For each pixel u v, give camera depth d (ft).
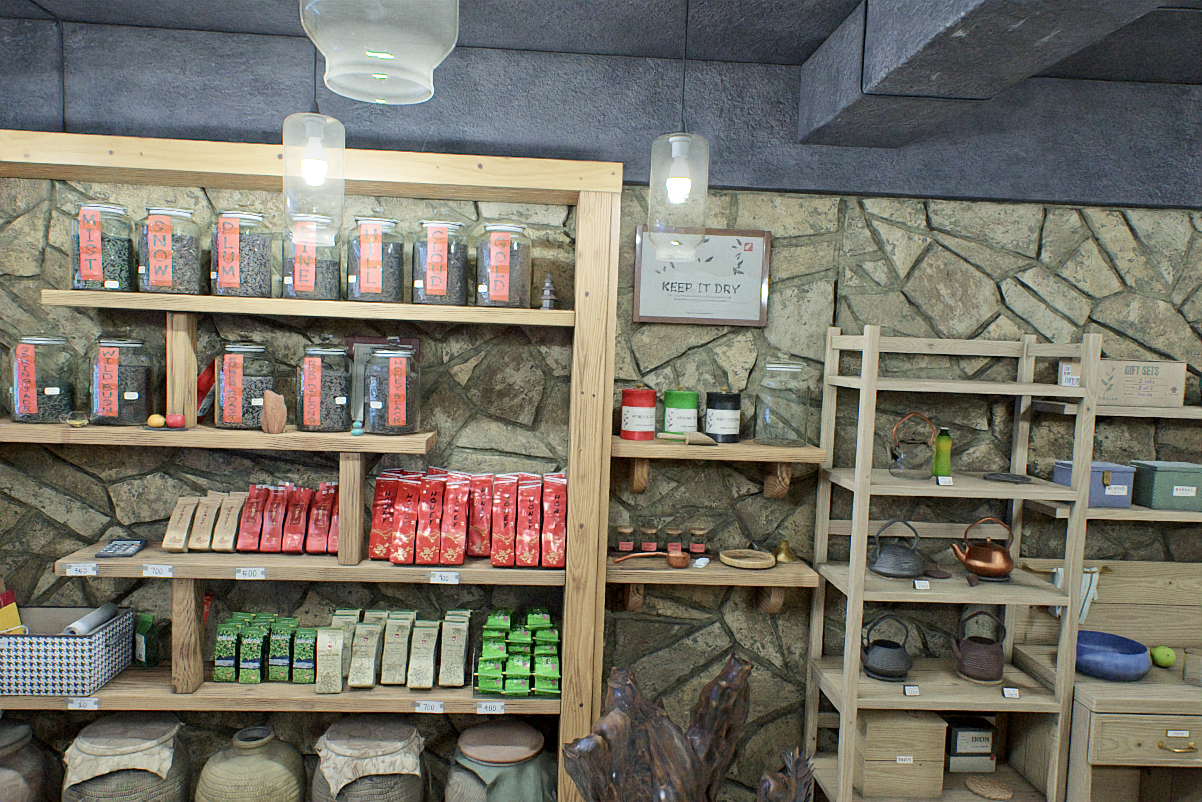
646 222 9.145
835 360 9.220
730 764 9.713
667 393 8.942
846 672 8.396
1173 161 9.231
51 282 8.904
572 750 7.476
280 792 8.437
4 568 9.123
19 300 8.963
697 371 9.353
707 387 9.362
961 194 9.140
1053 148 9.152
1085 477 8.338
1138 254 9.467
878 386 8.169
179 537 8.569
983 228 9.346
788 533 9.540
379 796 8.324
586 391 8.241
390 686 8.722
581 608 8.406
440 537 8.584
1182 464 9.251
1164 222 9.433
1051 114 9.123
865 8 7.113
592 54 8.829
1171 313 9.526
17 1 8.103
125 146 7.815
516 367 9.230
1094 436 9.623
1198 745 8.297
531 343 9.249
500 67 8.789
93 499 9.133
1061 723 8.523
